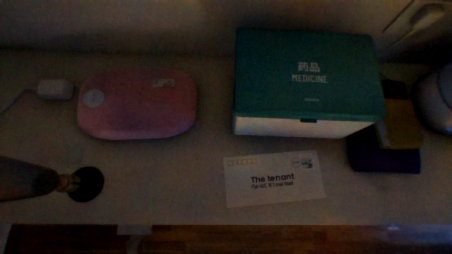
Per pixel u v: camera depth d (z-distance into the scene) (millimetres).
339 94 346
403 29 436
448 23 430
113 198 414
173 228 1418
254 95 337
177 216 410
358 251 1433
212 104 482
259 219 416
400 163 434
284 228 1452
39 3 393
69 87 459
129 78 442
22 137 440
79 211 404
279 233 1441
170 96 434
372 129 454
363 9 399
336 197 435
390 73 531
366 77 358
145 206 412
